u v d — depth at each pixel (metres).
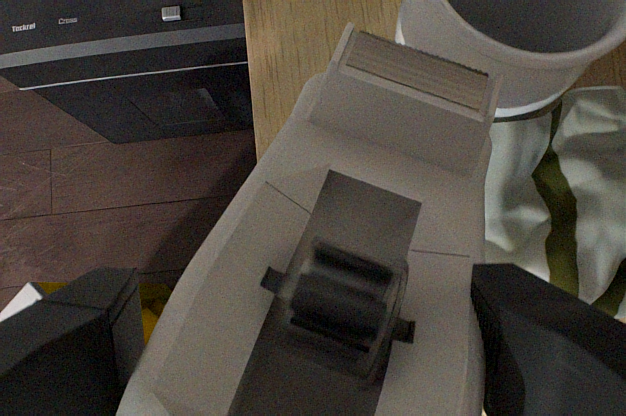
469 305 0.116
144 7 0.653
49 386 0.089
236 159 1.038
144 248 1.018
